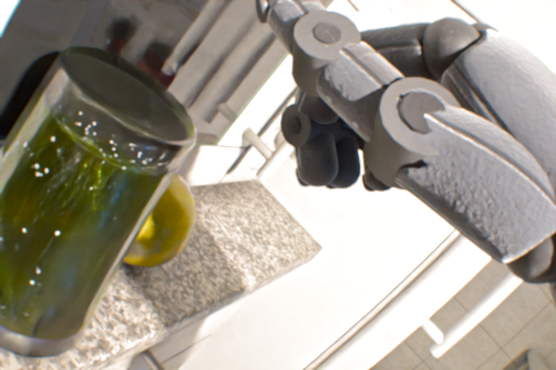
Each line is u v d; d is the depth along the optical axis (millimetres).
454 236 584
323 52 121
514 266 109
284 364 684
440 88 115
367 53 122
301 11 128
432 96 112
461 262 571
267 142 473
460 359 1859
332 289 646
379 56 123
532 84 104
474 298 1828
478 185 104
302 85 135
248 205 511
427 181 112
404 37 126
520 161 101
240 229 455
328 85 123
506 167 101
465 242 568
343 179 182
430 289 589
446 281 580
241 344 712
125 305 274
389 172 122
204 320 497
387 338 616
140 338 262
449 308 1875
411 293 601
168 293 311
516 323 1751
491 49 111
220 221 440
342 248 637
